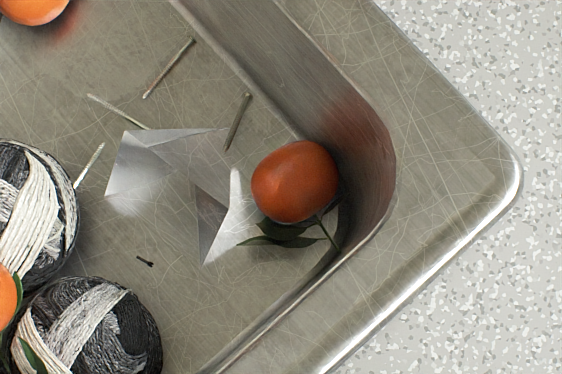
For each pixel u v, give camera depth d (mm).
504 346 663
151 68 861
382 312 662
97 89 859
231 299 837
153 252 842
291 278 839
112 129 855
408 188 674
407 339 664
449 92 680
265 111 857
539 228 672
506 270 669
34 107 858
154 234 843
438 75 682
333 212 846
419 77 681
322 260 840
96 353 741
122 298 769
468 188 673
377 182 743
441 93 680
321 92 745
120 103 858
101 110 857
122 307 764
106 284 775
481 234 671
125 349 750
